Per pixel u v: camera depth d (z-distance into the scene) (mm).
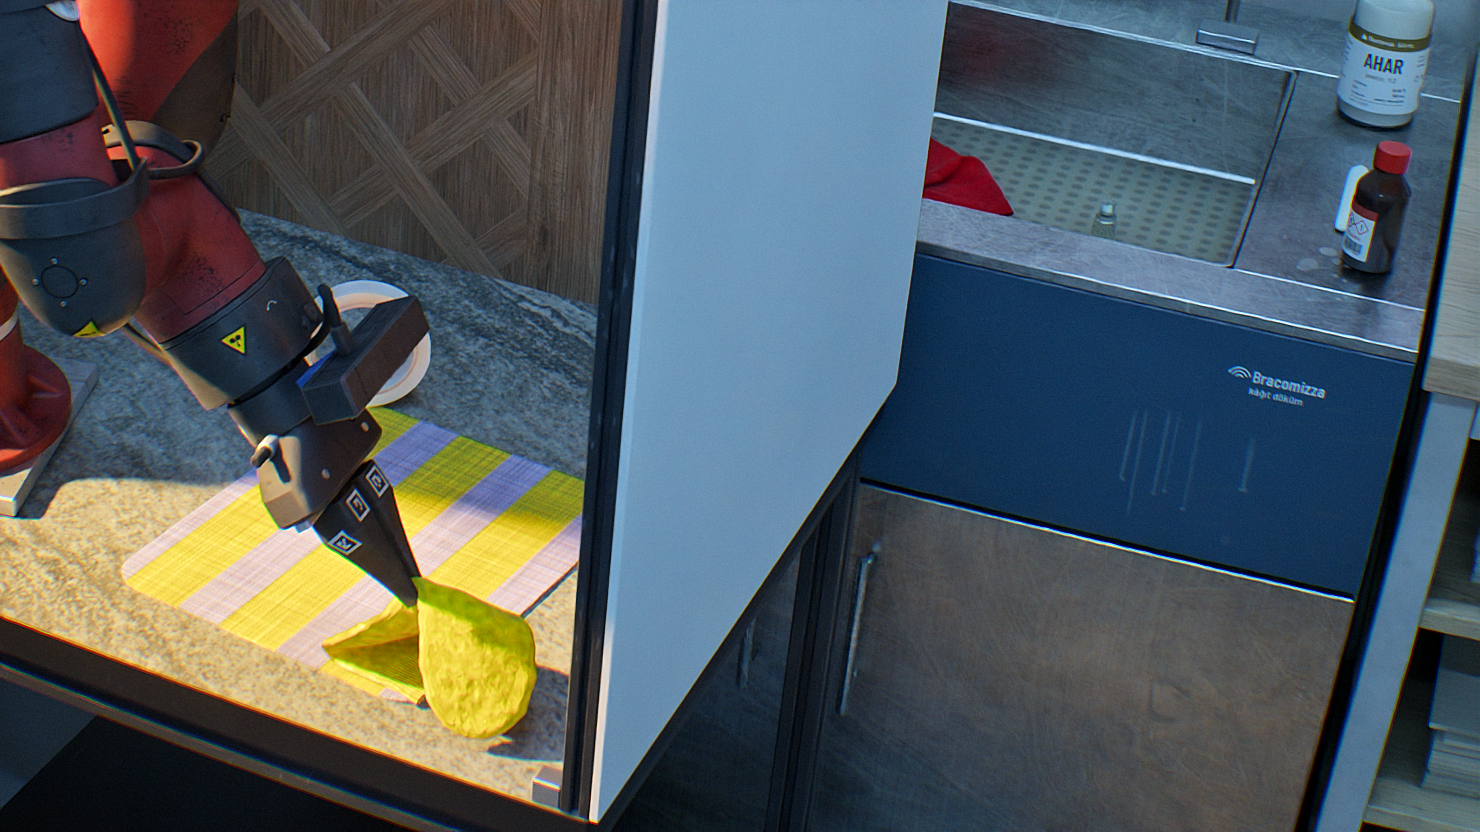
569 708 1471
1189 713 2141
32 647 1631
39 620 1630
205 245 1502
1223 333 2012
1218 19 2600
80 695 1644
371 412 1914
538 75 2054
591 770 1482
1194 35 2553
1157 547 2097
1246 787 2147
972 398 2110
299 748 1567
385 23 2093
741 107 1452
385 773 1546
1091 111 2577
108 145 1495
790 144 1568
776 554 1769
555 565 1746
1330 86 2456
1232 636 2101
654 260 1361
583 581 1435
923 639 2208
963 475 2138
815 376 1760
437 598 1557
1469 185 2262
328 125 2148
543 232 2102
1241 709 2122
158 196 1455
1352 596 2058
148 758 2134
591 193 2072
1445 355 1956
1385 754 2223
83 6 1563
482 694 1546
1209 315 2011
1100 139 2583
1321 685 2088
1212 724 2137
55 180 1358
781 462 1723
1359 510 2022
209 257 1503
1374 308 2023
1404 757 2220
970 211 2139
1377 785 2180
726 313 1515
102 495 1777
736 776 2331
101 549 1714
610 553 1422
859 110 1714
